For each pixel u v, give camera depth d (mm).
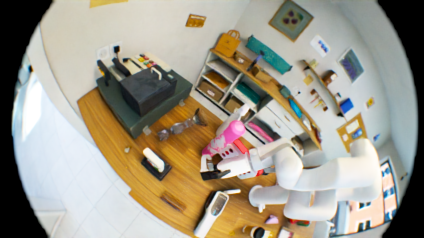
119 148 373
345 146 1356
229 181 510
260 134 2005
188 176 450
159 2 371
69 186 410
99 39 265
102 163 843
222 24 1109
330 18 523
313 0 492
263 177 598
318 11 572
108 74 297
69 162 548
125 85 322
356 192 115
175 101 568
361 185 85
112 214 603
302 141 1958
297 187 254
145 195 330
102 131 361
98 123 364
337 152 1554
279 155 269
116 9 215
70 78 224
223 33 1217
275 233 400
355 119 1012
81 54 220
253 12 1085
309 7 613
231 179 520
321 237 808
